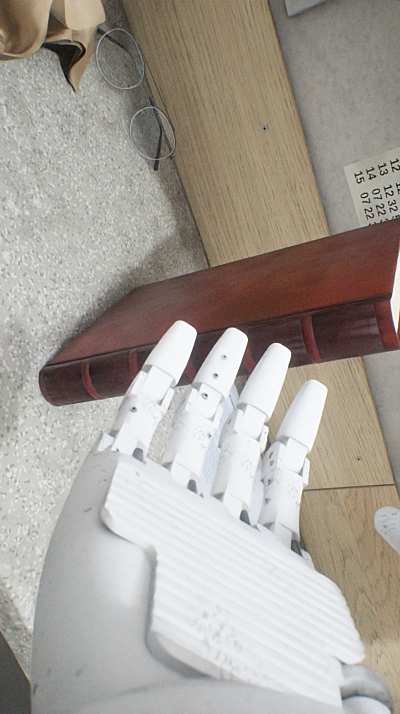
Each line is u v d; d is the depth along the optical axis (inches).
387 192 23.81
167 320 15.98
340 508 30.63
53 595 4.50
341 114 23.31
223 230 26.47
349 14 21.84
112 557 4.61
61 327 17.21
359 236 16.66
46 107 18.36
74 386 15.45
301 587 5.73
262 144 24.31
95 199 19.91
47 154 18.00
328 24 22.20
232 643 4.28
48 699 3.85
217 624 4.37
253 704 2.67
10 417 14.86
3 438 14.54
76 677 3.76
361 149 23.59
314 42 22.60
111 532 4.90
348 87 22.83
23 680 25.77
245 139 24.46
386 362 26.97
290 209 25.02
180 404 8.64
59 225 17.93
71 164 19.02
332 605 5.79
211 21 23.06
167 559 4.73
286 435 8.85
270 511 7.78
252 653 4.32
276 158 24.35
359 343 12.20
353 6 21.69
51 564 4.91
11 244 15.94
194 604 4.46
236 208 25.83
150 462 6.81
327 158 24.17
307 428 8.95
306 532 32.10
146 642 3.93
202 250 27.02
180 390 22.95
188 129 25.12
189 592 4.51
